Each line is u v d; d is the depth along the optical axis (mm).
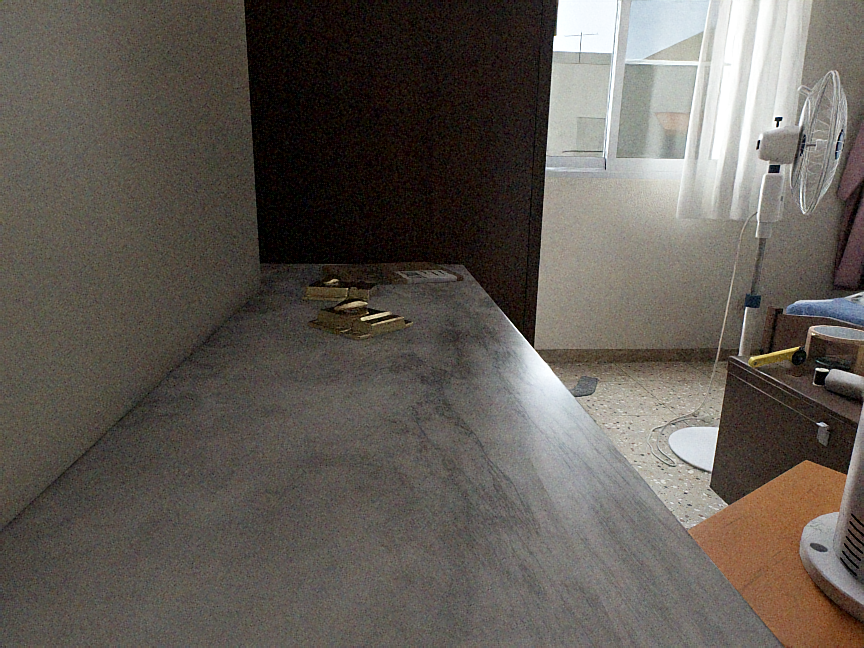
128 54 234
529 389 268
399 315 406
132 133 238
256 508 169
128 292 233
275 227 747
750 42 2404
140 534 156
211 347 323
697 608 132
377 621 127
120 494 175
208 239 340
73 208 192
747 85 2718
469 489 181
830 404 1325
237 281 406
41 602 131
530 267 790
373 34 699
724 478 1712
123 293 229
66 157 188
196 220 318
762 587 312
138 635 122
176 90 288
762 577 320
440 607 131
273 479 185
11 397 160
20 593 133
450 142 738
